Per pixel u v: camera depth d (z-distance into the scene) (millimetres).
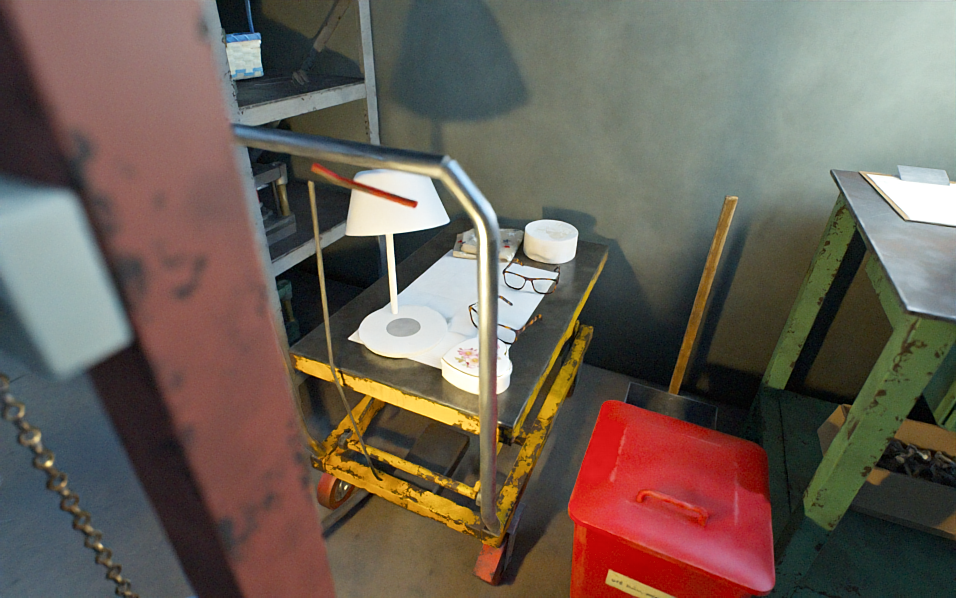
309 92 1350
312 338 1071
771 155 1290
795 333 1338
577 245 1499
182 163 235
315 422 1567
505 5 1387
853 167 1229
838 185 1100
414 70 1588
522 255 1433
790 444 1294
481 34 1451
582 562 925
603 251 1468
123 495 1329
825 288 1255
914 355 702
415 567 1180
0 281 187
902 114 1144
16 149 203
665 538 805
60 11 179
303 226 1574
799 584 984
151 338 241
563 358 1620
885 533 1083
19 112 190
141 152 216
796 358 1368
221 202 259
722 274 1484
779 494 1167
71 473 1385
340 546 1220
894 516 1067
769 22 1166
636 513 840
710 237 1449
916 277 727
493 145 1596
